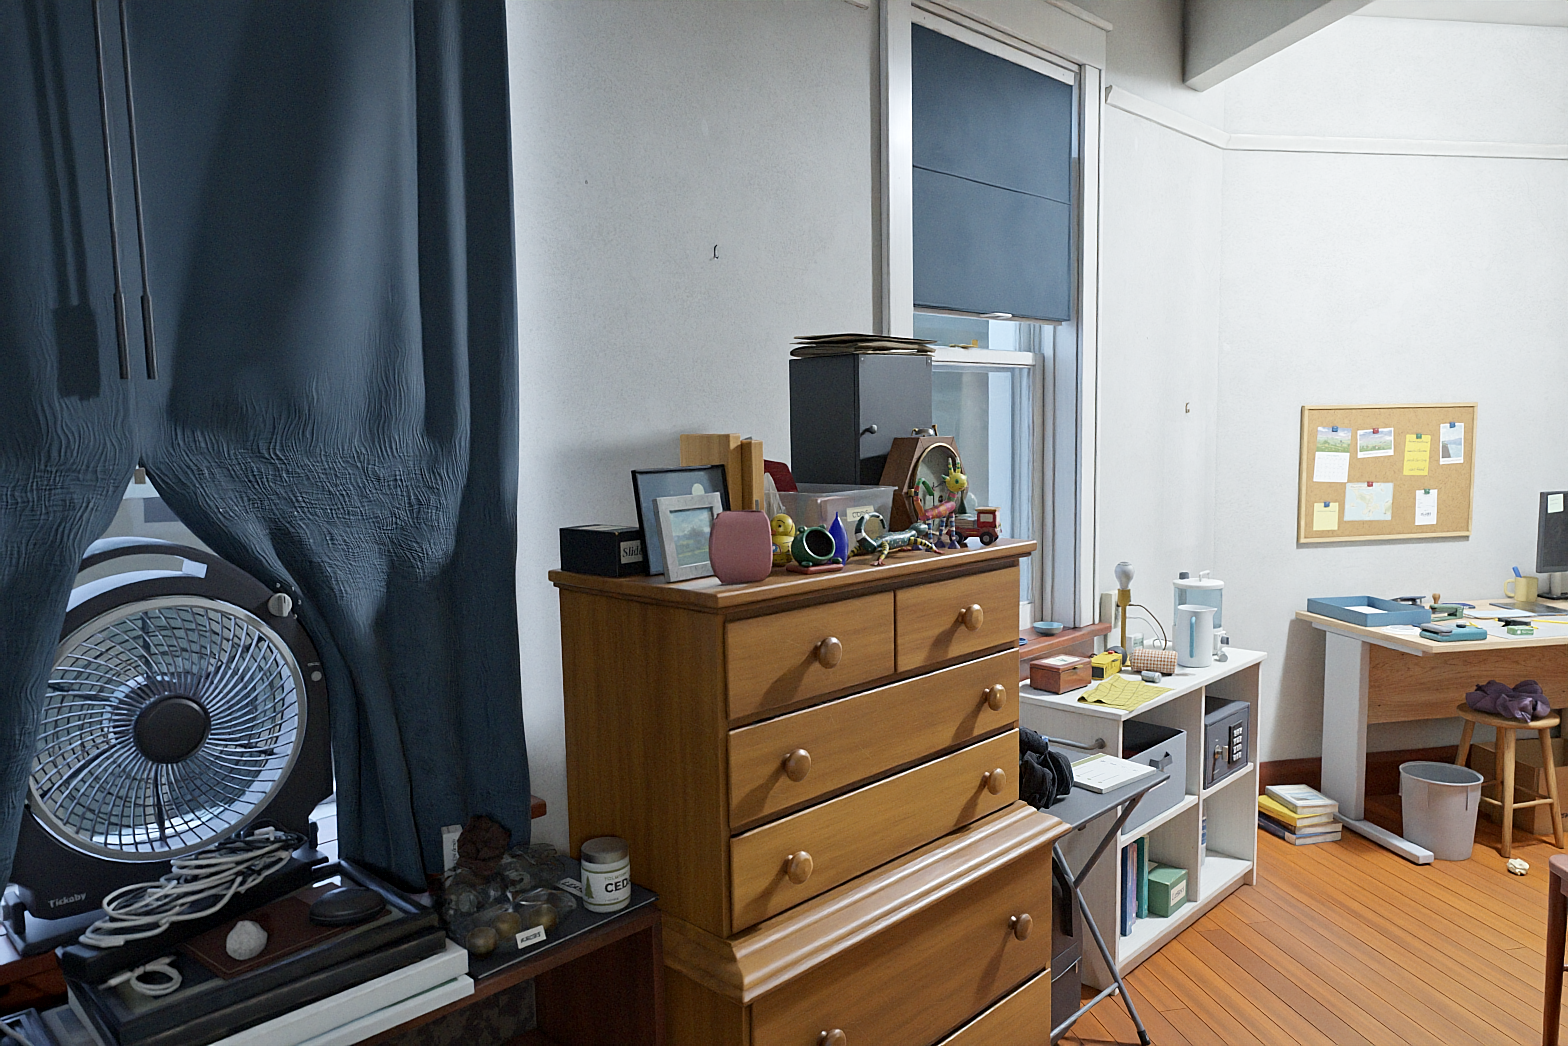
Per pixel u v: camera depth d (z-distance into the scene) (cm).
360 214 157.8
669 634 158.4
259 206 150.0
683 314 213.3
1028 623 330.2
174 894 129.9
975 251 283.0
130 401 138.8
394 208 163.2
